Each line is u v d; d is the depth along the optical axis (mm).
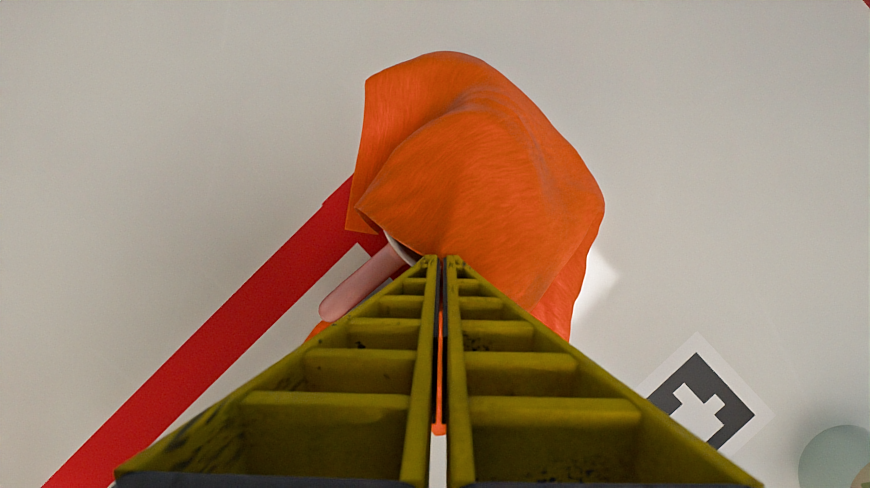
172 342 272
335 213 266
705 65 259
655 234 263
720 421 265
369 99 261
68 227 271
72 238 271
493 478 67
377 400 65
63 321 273
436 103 240
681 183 261
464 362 77
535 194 191
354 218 265
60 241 272
